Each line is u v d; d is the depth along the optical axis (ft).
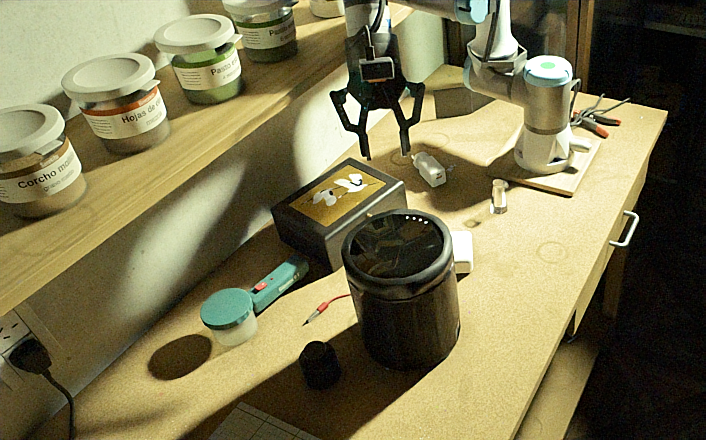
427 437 2.742
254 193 3.704
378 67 2.616
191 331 3.213
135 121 2.295
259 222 3.811
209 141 2.432
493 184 3.750
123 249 2.987
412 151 4.386
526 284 3.414
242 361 3.066
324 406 2.868
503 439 2.728
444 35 5.305
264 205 3.812
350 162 3.859
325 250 3.401
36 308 2.672
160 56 2.895
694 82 6.962
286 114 3.776
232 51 2.591
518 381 2.949
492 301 3.327
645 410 5.943
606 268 7.361
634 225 4.187
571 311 3.279
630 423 5.844
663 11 6.832
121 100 2.386
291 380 2.978
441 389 2.924
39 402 2.800
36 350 2.619
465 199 3.975
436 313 2.806
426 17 4.960
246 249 3.666
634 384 6.161
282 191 3.930
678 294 7.035
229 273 3.521
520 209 3.891
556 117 3.894
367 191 3.646
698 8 6.915
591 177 4.122
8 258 1.958
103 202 2.159
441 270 2.693
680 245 7.630
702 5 6.974
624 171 4.164
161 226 3.154
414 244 2.811
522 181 4.063
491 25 3.622
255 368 3.033
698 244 7.637
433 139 4.494
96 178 2.264
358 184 3.695
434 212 3.885
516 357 3.052
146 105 2.305
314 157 4.133
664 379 6.198
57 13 2.435
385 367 3.023
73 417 2.832
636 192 4.601
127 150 2.362
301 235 3.488
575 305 3.339
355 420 2.811
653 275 7.262
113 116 2.246
